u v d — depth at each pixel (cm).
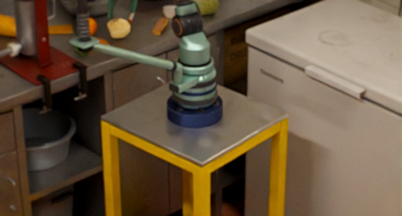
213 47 382.6
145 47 356.3
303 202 382.9
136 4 358.3
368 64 351.4
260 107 337.8
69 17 378.6
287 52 363.0
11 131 333.3
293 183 383.8
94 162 367.4
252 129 325.3
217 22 375.4
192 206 380.4
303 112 367.3
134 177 378.9
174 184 395.2
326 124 360.2
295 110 370.1
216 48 384.0
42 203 366.2
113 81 355.5
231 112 334.9
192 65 320.8
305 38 369.5
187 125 325.7
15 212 346.6
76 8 371.7
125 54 294.1
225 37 407.8
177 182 395.9
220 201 417.6
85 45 279.2
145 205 388.5
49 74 336.7
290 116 373.2
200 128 325.9
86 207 393.8
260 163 394.8
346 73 345.8
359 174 355.6
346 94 348.1
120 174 373.8
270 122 329.1
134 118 331.5
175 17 320.1
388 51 360.4
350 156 356.1
